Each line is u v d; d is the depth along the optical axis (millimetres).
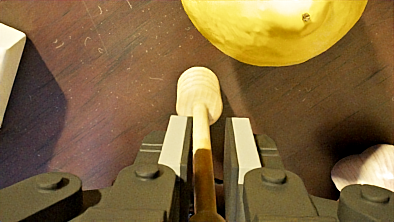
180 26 191
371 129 216
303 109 210
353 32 193
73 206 78
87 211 63
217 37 128
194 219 107
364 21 191
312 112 211
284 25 104
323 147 220
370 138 218
